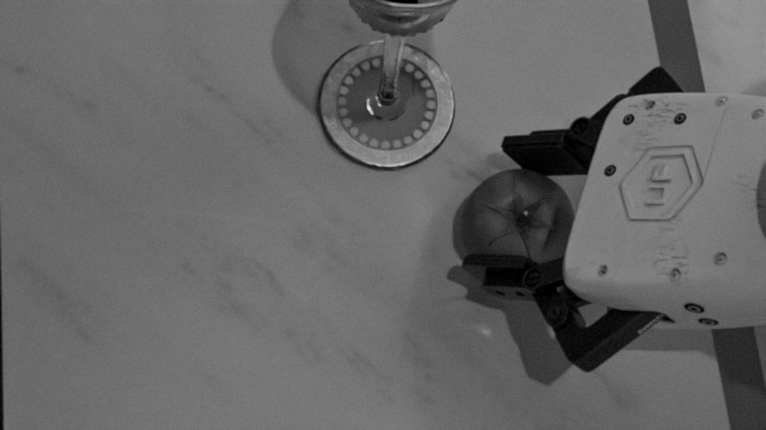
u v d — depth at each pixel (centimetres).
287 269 62.9
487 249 59.6
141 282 62.4
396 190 64.3
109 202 63.5
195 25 66.5
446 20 67.1
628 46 67.1
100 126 64.7
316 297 62.6
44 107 64.8
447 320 62.5
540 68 66.5
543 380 61.8
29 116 64.7
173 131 64.7
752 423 61.6
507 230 59.3
